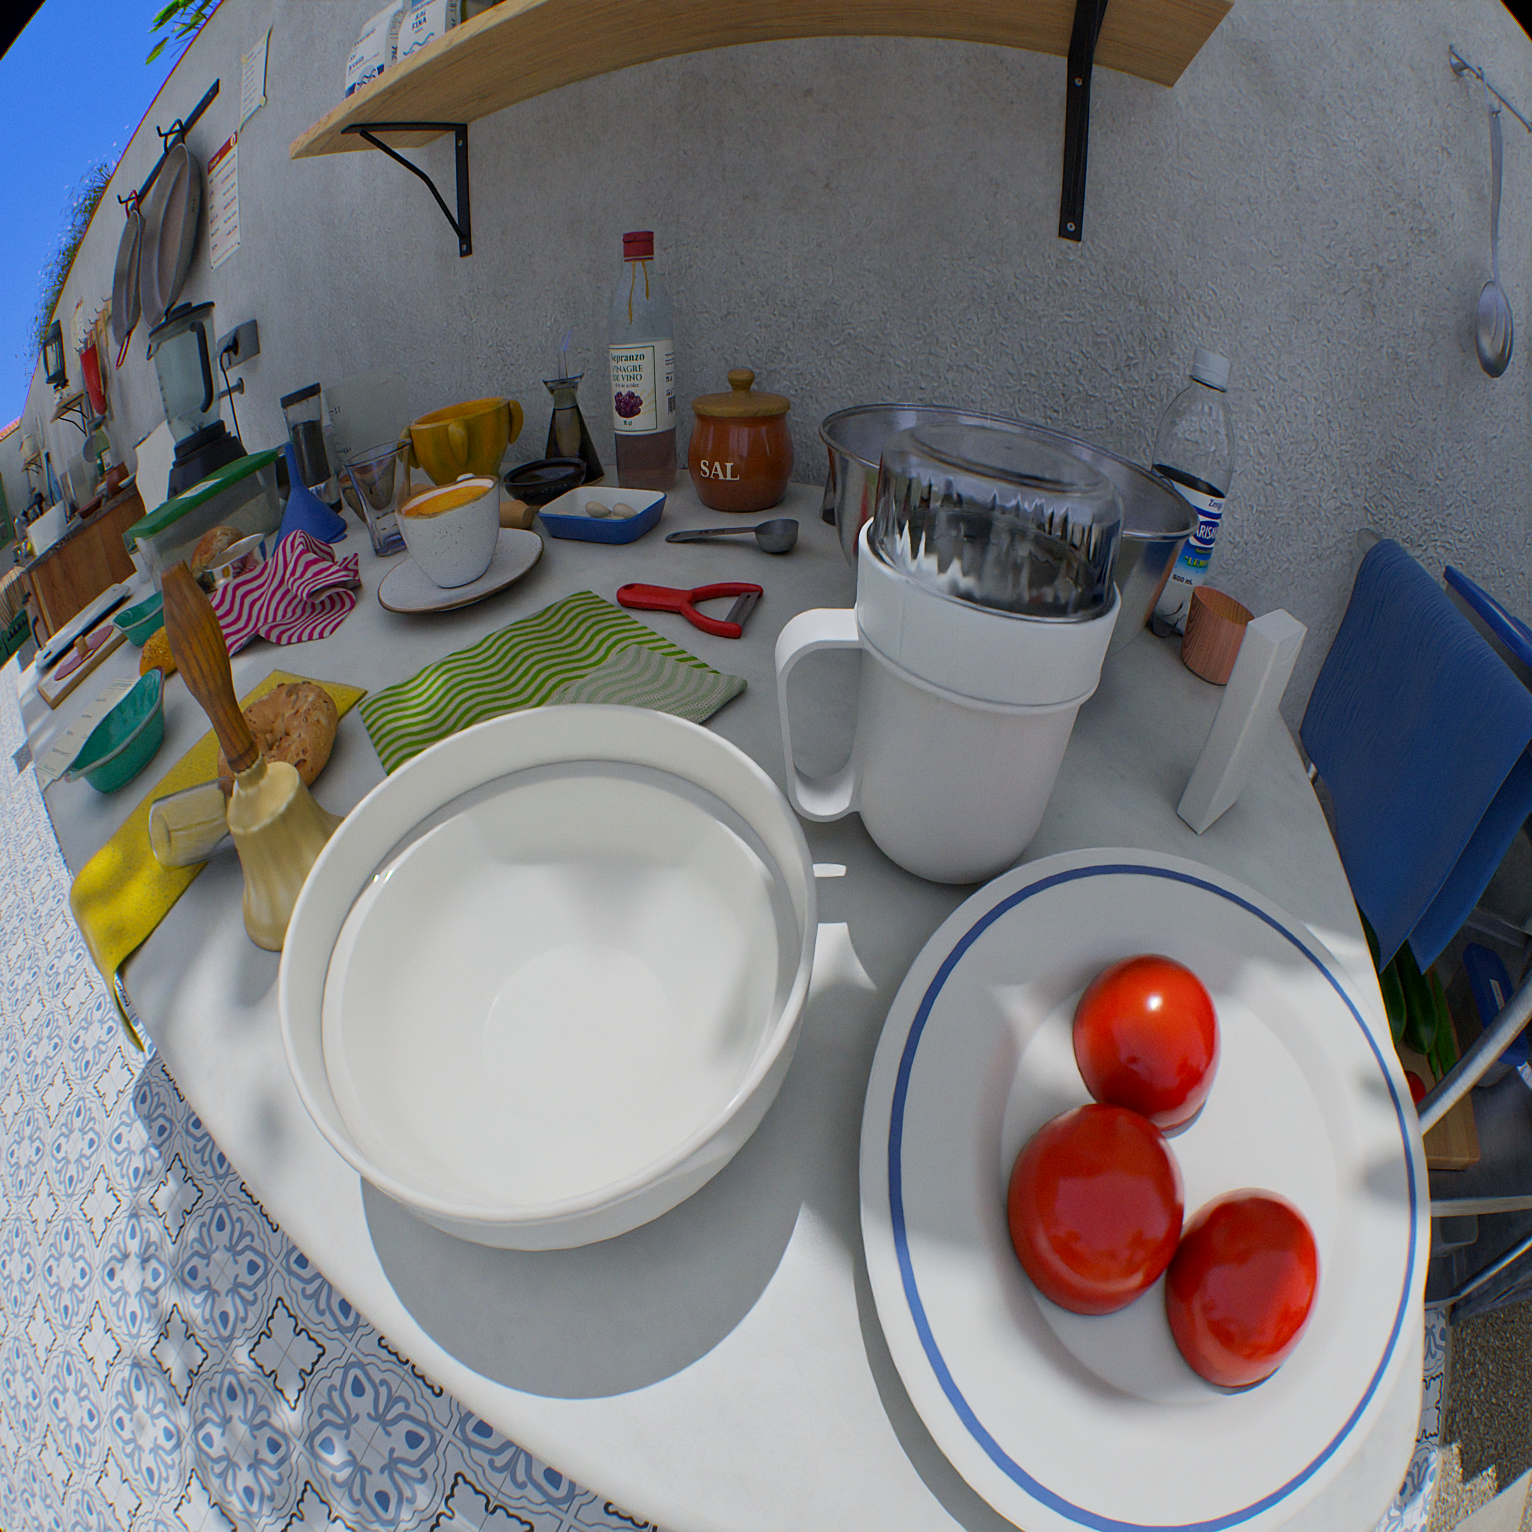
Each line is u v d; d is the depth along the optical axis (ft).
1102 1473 0.327
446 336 2.432
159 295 2.531
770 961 0.636
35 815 4.206
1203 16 0.546
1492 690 0.698
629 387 1.925
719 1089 0.609
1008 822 0.787
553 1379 0.450
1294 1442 0.277
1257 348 1.380
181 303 2.732
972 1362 0.425
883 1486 0.389
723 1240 0.569
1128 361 1.628
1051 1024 0.717
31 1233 1.339
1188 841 0.977
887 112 1.430
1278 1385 0.343
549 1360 0.463
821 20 1.177
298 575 1.551
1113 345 1.621
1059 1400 0.392
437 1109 0.579
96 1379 1.020
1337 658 1.423
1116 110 1.140
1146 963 0.669
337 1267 0.484
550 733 0.779
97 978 2.989
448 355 2.491
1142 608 1.030
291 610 1.615
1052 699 0.660
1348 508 1.476
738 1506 0.377
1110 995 0.665
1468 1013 1.336
